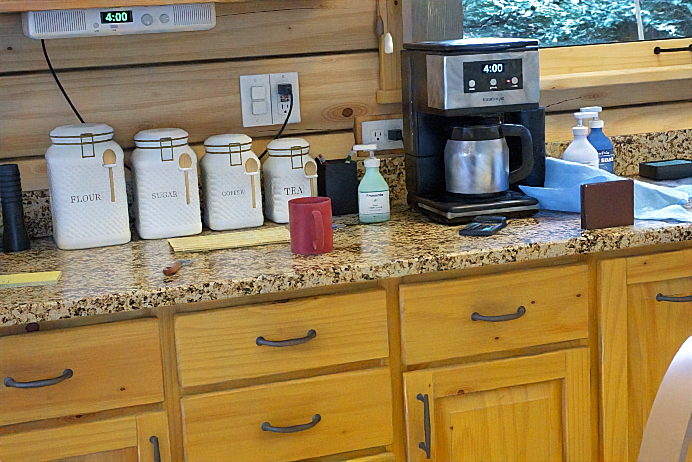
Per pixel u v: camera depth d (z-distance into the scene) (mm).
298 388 2167
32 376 2014
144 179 2434
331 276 2113
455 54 2369
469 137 2456
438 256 2174
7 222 2401
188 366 2096
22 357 2003
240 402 2137
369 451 2256
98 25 2287
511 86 2416
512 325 2282
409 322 2214
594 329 2365
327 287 2175
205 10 2348
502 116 2608
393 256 2180
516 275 2267
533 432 2338
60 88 2511
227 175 2495
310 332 2152
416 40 2636
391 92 2726
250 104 2659
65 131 2376
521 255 2224
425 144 2563
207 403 2118
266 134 2710
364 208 2508
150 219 2450
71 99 2548
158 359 2077
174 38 2596
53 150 2380
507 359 2293
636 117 2990
